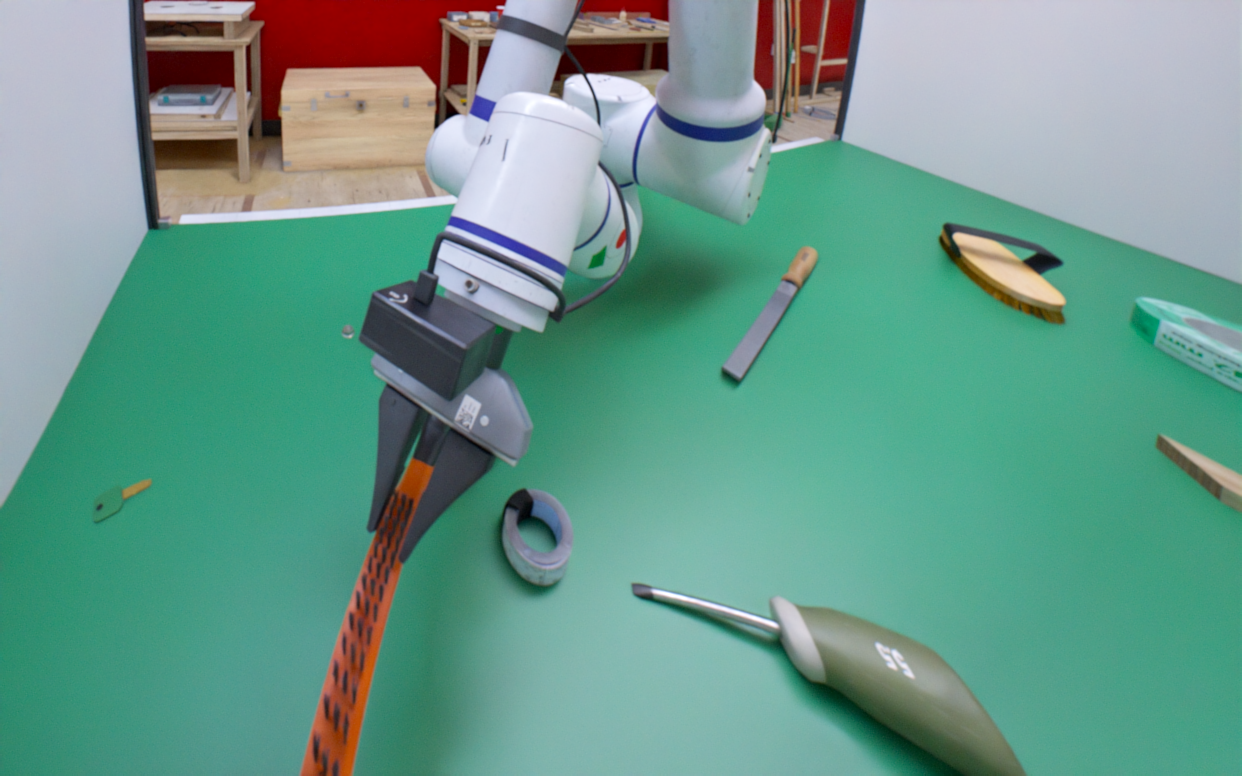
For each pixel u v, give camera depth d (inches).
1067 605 11.50
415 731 8.77
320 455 15.09
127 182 25.77
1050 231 27.74
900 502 12.97
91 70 21.72
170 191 80.55
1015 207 30.80
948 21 36.61
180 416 15.98
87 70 21.27
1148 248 26.24
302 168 92.79
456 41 118.03
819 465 14.07
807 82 152.87
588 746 8.75
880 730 9.39
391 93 95.17
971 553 12.03
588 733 8.87
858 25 44.74
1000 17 32.76
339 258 27.62
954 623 10.83
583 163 12.97
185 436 15.16
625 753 8.73
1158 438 15.34
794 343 19.92
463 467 9.50
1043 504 13.32
